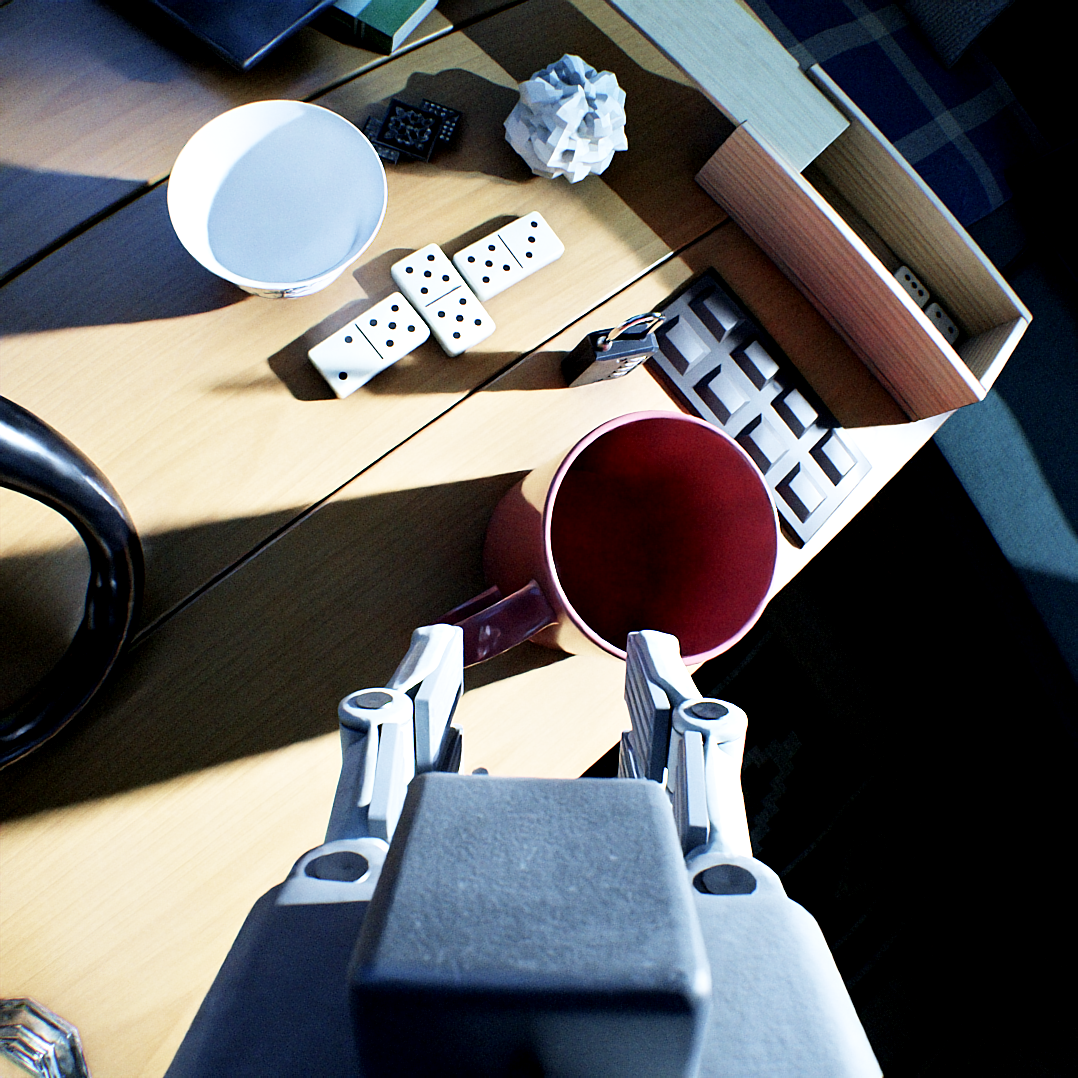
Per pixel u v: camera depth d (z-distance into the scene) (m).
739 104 0.317
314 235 0.299
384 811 0.119
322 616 0.293
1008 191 0.807
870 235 0.378
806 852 1.151
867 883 1.175
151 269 0.289
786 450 0.347
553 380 0.328
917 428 0.378
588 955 0.059
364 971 0.057
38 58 0.283
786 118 0.323
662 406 0.340
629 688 0.194
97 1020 0.251
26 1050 0.233
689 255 0.353
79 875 0.257
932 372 0.340
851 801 1.180
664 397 0.341
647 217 0.349
